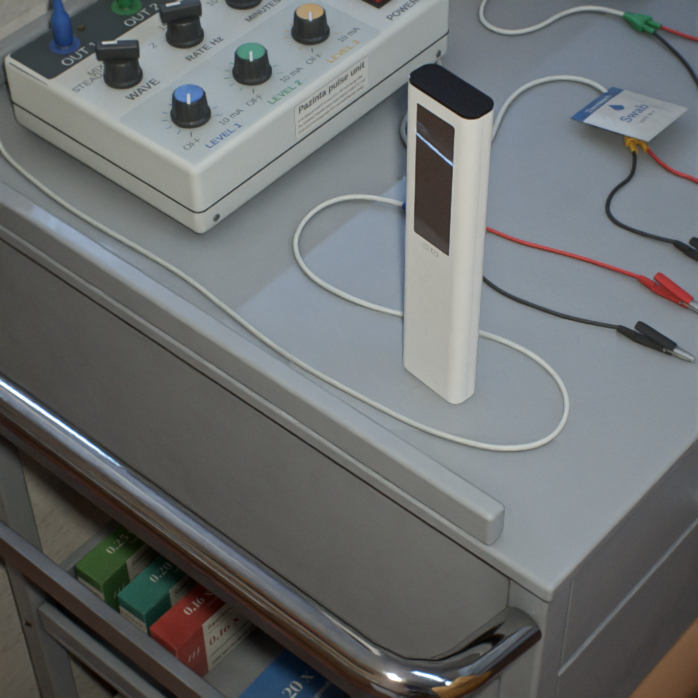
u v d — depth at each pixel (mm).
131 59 887
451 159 699
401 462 754
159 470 959
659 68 984
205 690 998
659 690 1163
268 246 884
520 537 750
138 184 893
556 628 777
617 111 941
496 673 740
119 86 891
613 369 820
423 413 802
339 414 773
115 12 942
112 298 859
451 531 758
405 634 867
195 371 858
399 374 819
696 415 798
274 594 743
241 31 928
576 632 813
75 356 948
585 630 823
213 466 908
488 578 776
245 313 850
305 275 868
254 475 880
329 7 942
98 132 890
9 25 1026
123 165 892
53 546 1345
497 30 1008
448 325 768
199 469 922
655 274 865
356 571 864
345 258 876
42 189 914
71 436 807
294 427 803
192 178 853
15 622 1356
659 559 867
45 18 990
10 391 827
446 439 790
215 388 853
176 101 862
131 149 877
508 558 743
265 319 847
